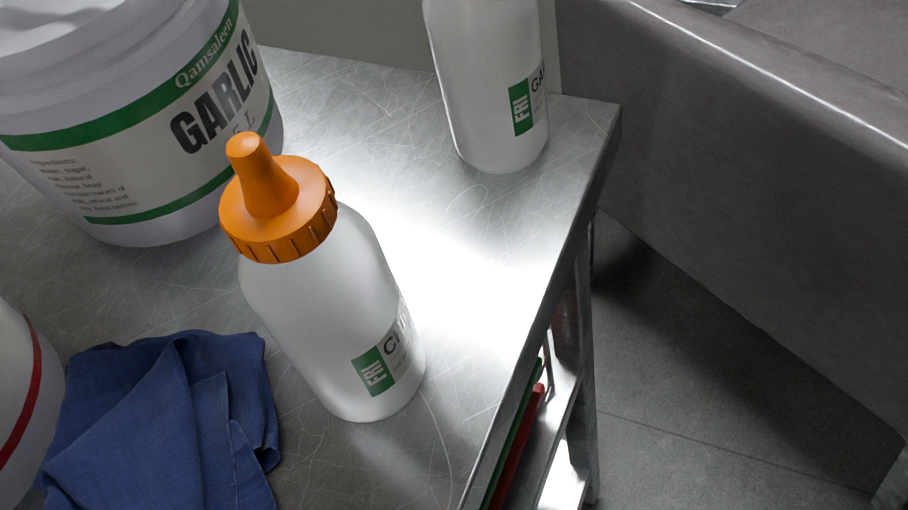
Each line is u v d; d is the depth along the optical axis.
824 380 1.368
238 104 0.535
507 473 0.775
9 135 0.467
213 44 0.494
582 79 1.080
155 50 0.450
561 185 0.551
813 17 1.178
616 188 1.190
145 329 0.537
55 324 0.552
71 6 0.436
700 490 1.295
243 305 0.535
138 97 0.467
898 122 0.752
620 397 1.410
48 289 0.572
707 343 1.443
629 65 0.971
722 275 1.102
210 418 0.473
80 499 0.442
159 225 0.556
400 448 0.458
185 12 0.457
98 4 0.422
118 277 0.568
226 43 0.507
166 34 0.451
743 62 0.833
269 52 0.689
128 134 0.480
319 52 1.414
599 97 1.071
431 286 0.519
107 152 0.485
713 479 1.302
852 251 0.853
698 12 0.907
